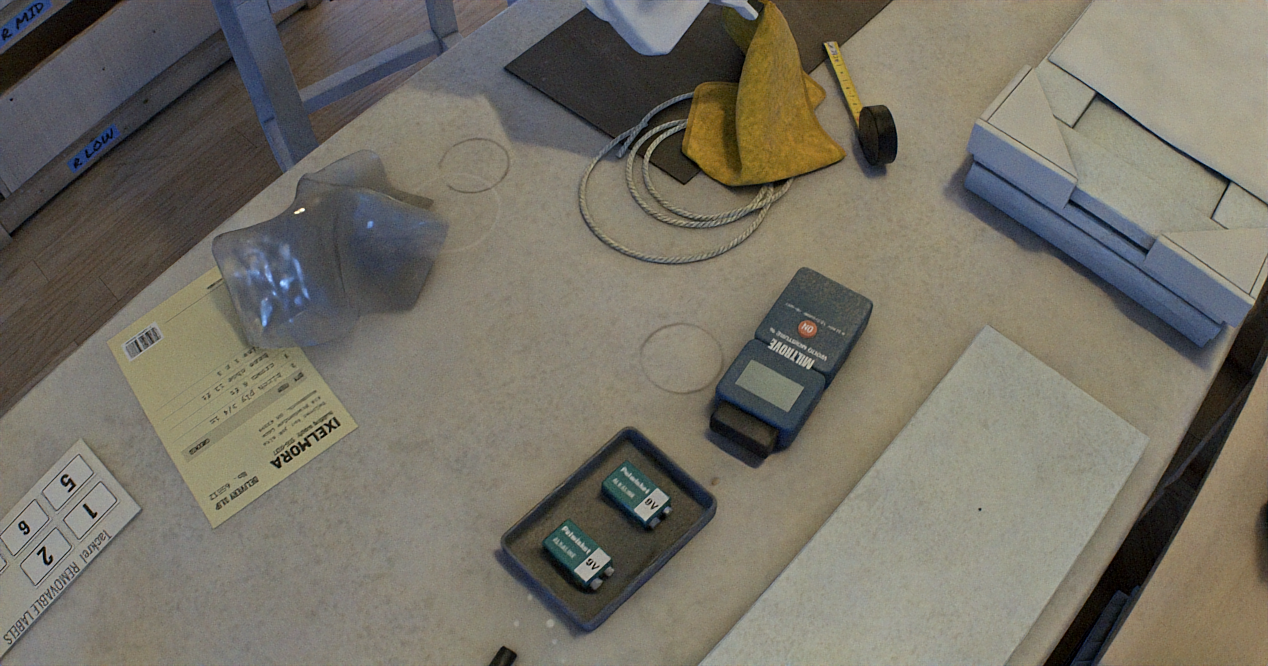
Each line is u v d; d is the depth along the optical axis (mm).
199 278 852
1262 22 907
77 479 742
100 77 1815
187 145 1958
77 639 673
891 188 891
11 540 711
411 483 748
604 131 927
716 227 870
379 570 711
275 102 1224
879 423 768
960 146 917
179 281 852
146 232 1839
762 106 864
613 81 961
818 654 655
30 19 1602
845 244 859
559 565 709
